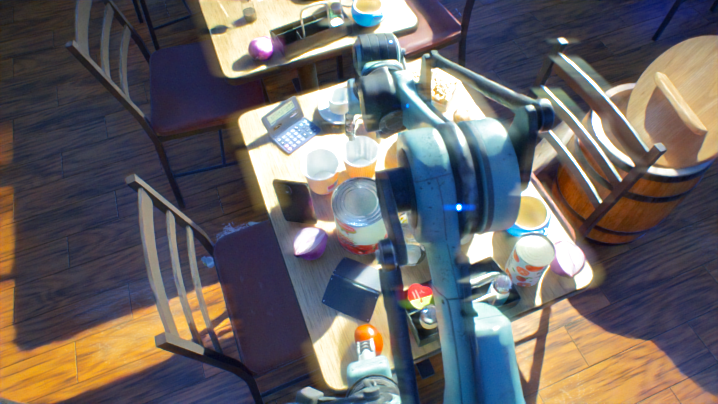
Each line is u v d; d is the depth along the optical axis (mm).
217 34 1463
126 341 1716
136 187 1069
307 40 1385
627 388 1593
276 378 1637
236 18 1501
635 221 1665
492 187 374
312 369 1649
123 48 1632
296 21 1452
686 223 1913
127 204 2023
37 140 2221
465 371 409
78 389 1633
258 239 1378
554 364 1639
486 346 403
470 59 2436
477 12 2630
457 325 405
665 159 1505
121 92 1474
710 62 1423
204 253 1893
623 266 1823
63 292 1821
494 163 374
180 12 2691
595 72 2367
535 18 2592
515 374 415
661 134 1530
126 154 2165
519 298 950
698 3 2626
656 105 1561
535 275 958
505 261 1045
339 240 1068
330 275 1037
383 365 558
